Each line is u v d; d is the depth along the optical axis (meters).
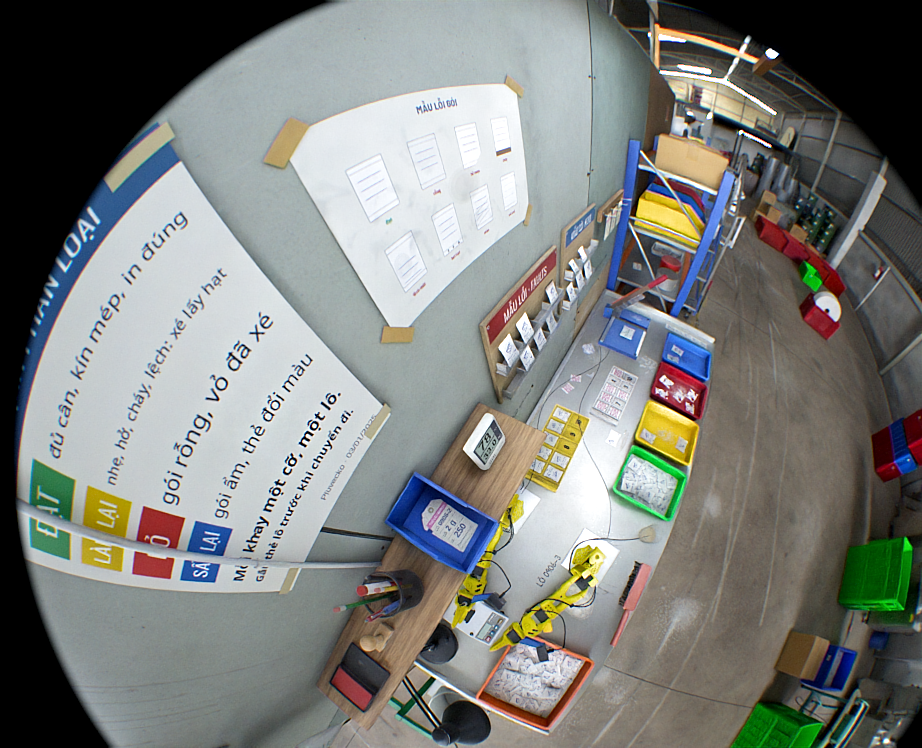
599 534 0.928
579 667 0.767
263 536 0.225
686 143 0.420
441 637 0.844
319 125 0.069
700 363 1.106
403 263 0.244
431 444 0.505
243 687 0.205
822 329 1.921
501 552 0.948
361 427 0.317
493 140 0.205
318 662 0.407
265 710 0.253
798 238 2.623
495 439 0.520
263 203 0.088
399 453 0.425
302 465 0.252
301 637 0.337
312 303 0.183
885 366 1.401
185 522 0.129
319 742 0.294
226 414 0.150
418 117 0.120
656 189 0.925
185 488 0.126
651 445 0.960
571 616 0.844
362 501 0.386
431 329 0.351
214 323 0.109
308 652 0.366
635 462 0.977
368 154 0.123
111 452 0.052
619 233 0.968
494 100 0.147
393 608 0.372
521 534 0.961
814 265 2.296
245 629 0.216
